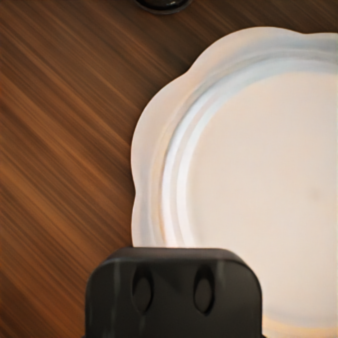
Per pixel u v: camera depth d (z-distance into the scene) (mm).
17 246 353
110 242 354
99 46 382
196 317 123
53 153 366
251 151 337
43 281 349
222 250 144
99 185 362
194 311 123
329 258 323
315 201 330
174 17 387
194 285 124
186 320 123
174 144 348
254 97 344
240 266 123
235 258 128
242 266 123
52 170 364
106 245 354
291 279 321
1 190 361
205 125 340
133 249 142
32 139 368
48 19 387
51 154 366
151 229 345
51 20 387
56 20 387
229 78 357
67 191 361
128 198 360
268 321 316
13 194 360
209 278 125
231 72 366
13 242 354
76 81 377
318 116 341
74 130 370
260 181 333
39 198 360
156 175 352
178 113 361
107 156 366
